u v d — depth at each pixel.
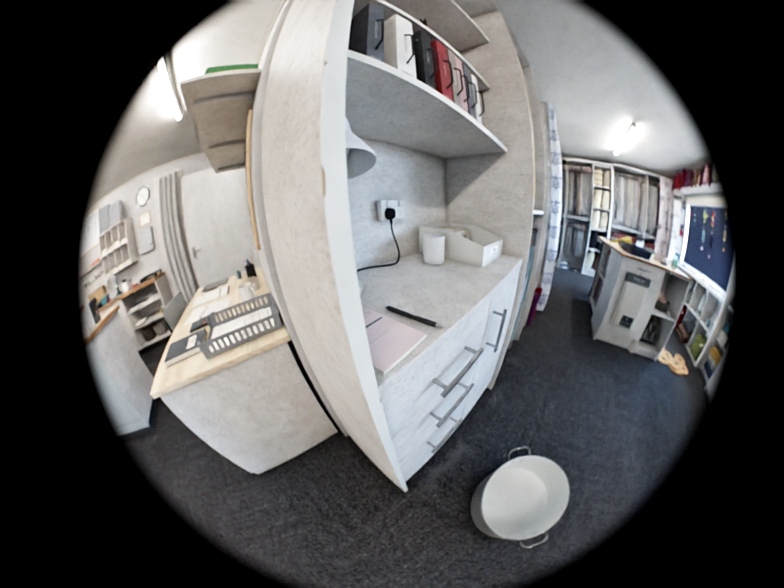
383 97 0.283
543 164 0.940
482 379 0.784
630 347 0.943
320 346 0.260
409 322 0.358
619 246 1.214
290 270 0.260
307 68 0.082
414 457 0.460
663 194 0.978
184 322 0.546
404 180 0.703
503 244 0.792
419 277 0.574
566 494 0.242
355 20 0.149
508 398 0.978
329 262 0.124
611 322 1.064
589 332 1.371
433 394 0.377
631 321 0.891
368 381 0.174
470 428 0.836
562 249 3.366
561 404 0.816
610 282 1.156
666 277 0.711
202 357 0.383
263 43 0.313
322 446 0.731
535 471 0.476
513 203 0.699
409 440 0.371
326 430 0.773
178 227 1.223
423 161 0.748
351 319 0.143
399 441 0.332
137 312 0.785
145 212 0.766
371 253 0.681
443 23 0.305
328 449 0.721
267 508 0.291
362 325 0.153
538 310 1.893
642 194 1.432
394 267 0.673
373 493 0.516
